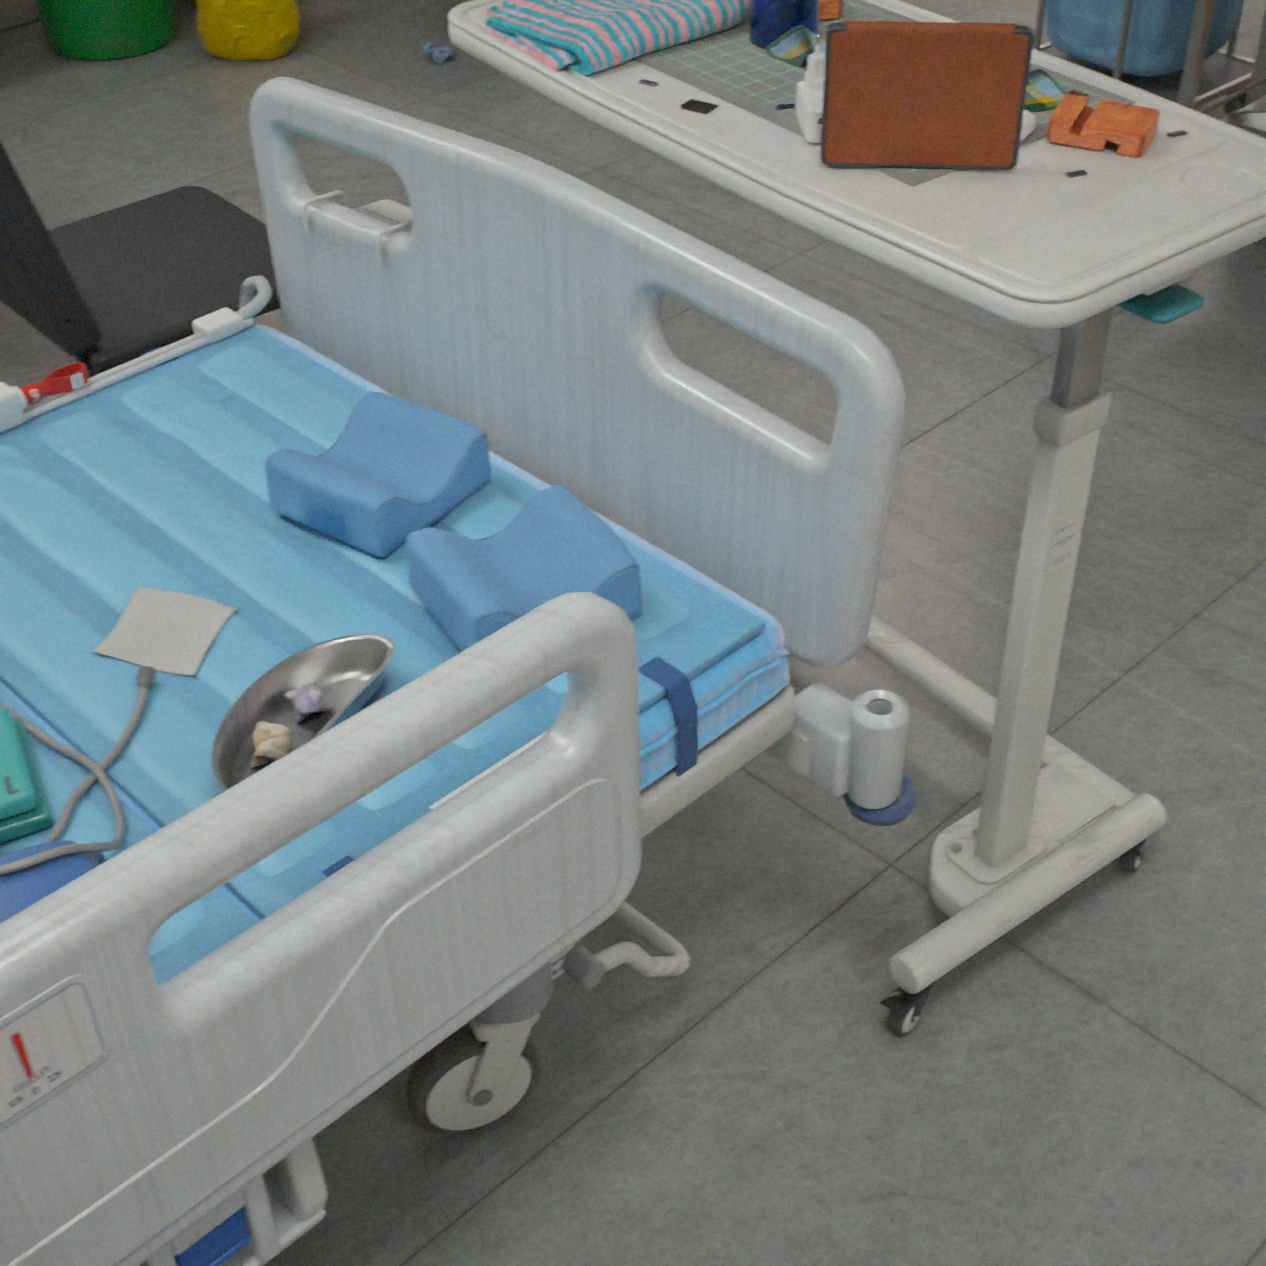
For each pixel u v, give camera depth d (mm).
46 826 1368
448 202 1775
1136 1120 1873
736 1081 1923
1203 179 1551
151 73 4350
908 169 1570
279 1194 1360
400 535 1652
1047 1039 1960
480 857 1260
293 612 1590
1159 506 2779
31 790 1359
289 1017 1187
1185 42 3720
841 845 2204
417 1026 1298
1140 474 2852
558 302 1714
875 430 1477
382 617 1581
